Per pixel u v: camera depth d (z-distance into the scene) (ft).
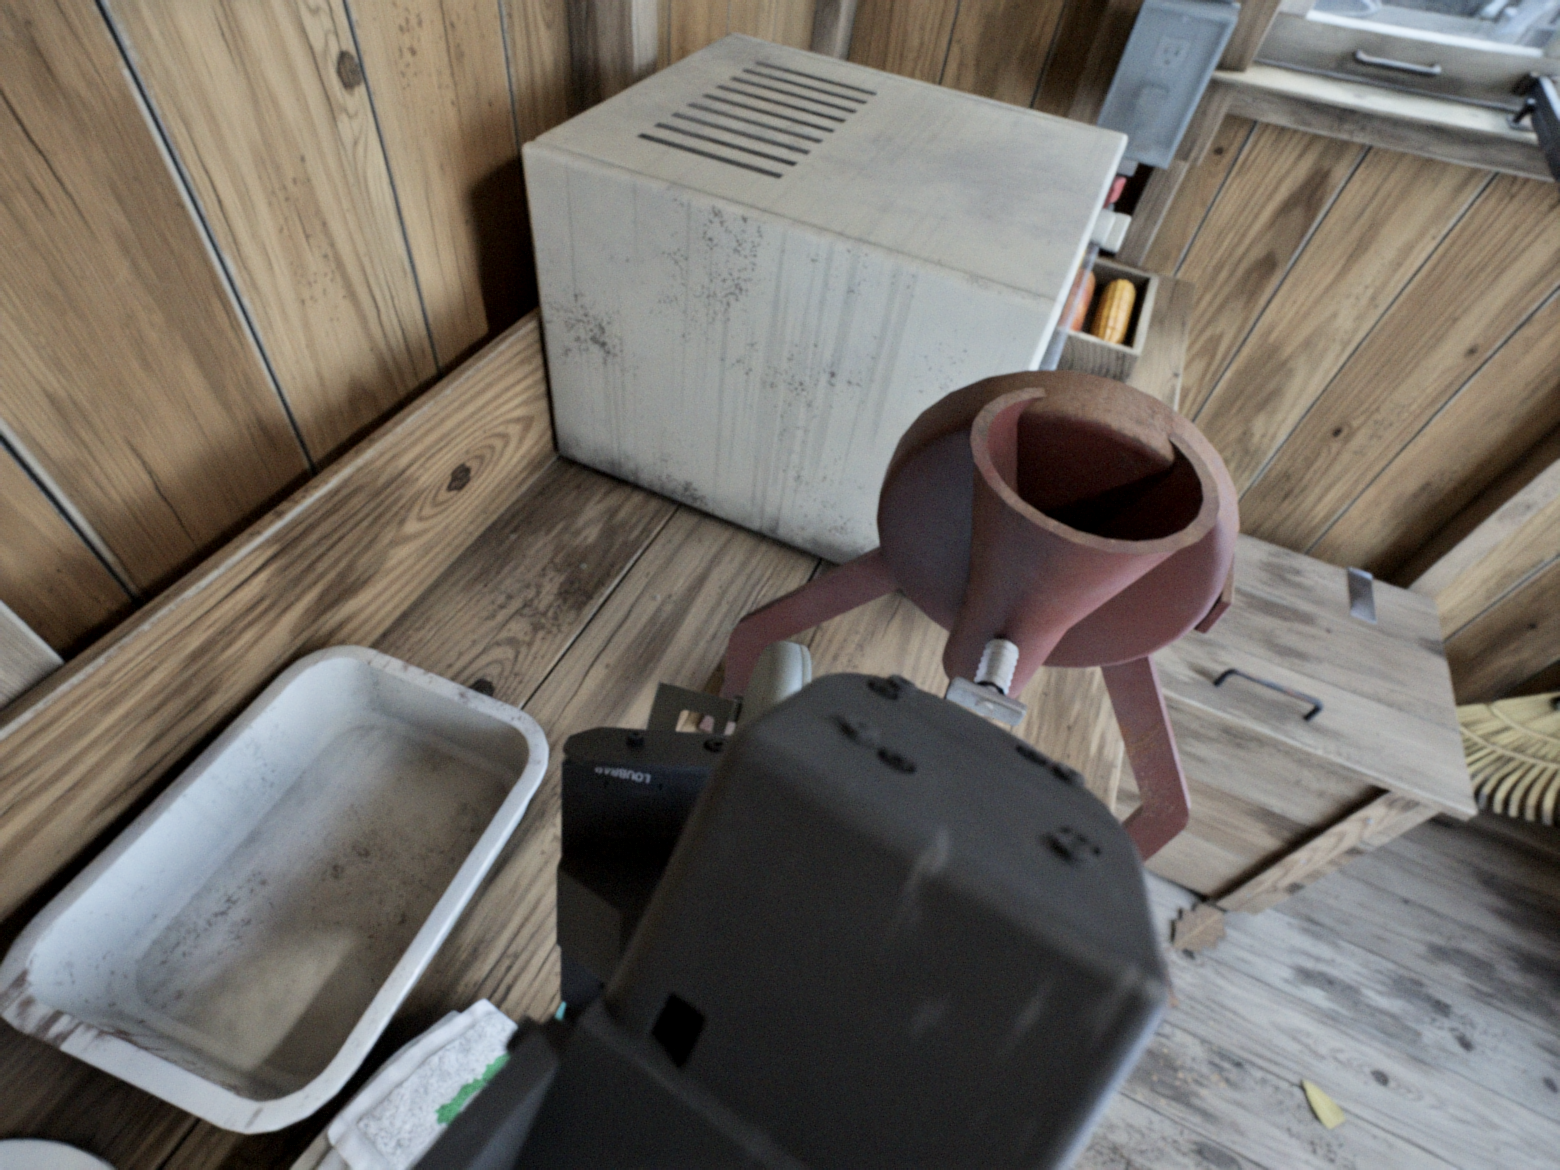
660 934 0.365
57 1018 1.258
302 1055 1.400
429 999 1.487
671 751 0.702
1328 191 3.470
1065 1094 0.310
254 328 1.633
